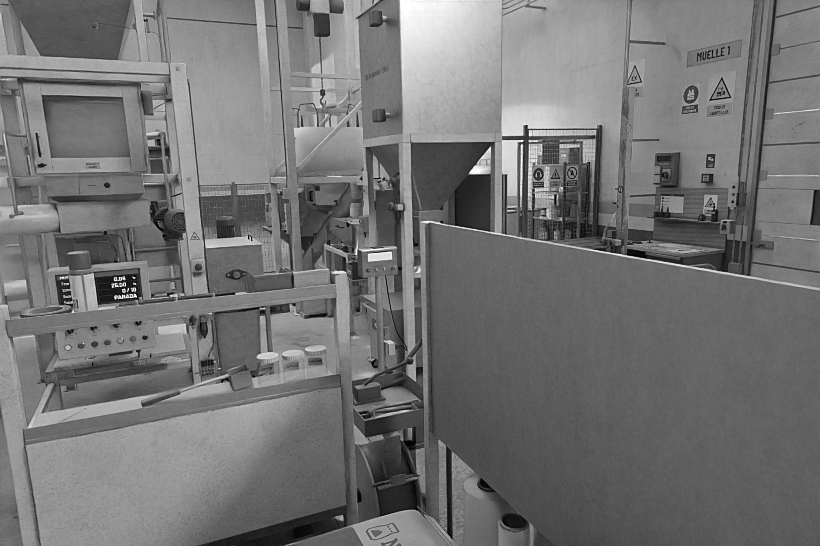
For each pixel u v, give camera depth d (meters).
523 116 8.579
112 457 1.527
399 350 4.756
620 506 1.229
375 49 4.619
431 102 4.363
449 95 4.413
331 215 7.481
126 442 1.535
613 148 6.998
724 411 0.975
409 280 4.533
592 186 7.392
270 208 8.201
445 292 1.879
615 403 1.210
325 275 1.696
